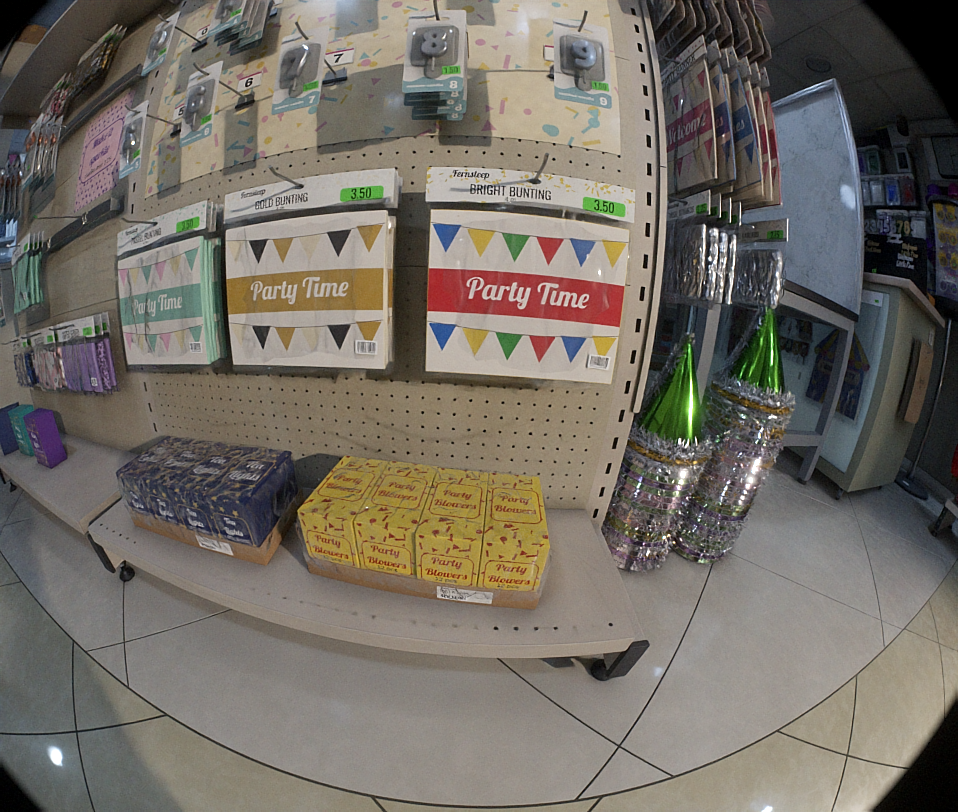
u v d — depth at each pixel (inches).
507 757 11.63
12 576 10.20
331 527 14.85
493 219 14.07
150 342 17.16
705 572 23.44
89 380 18.62
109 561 16.06
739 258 17.41
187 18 9.06
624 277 14.52
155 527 16.09
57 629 9.84
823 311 25.72
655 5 9.10
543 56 12.50
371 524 14.53
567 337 15.82
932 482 22.32
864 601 13.16
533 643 13.10
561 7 10.57
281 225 14.49
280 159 15.66
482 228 14.26
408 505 16.03
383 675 16.44
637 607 21.15
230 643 16.19
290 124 14.73
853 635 10.89
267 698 13.33
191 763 7.49
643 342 18.56
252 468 17.83
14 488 19.71
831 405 30.05
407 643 13.41
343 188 13.90
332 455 22.69
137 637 13.56
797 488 34.23
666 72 13.43
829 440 33.02
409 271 18.08
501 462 22.02
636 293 17.57
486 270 14.96
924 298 13.64
